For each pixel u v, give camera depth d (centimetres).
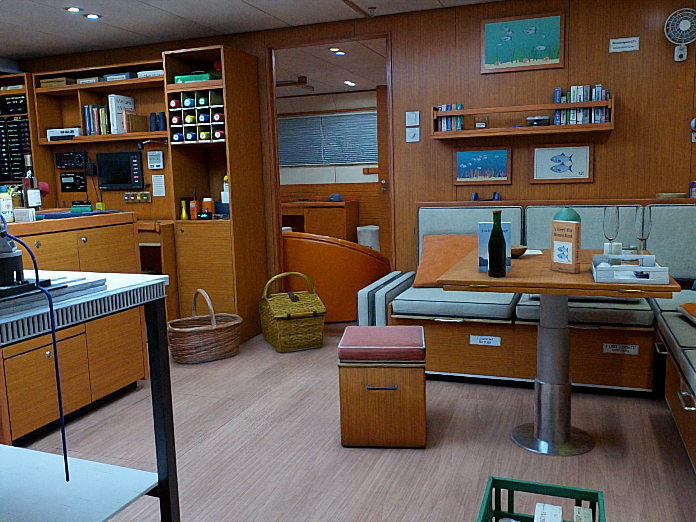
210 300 409.6
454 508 201.1
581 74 354.8
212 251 403.8
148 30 410.0
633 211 330.9
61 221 270.3
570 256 214.8
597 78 352.3
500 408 284.6
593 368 293.9
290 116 785.4
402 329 262.5
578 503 168.4
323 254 443.0
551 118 363.6
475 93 376.4
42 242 261.0
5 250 129.9
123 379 310.1
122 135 439.7
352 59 534.6
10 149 472.5
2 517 160.2
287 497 211.2
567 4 352.3
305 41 408.4
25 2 338.9
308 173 787.6
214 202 427.0
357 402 244.8
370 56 523.5
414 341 243.1
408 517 196.7
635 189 353.4
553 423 243.1
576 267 213.9
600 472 221.9
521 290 203.0
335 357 372.5
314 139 777.0
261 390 318.5
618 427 259.9
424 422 243.1
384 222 625.5
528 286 202.1
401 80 390.9
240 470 231.8
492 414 277.9
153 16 375.6
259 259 430.5
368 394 243.8
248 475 227.7
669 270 325.6
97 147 465.3
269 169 431.1
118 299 149.6
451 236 356.8
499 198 374.6
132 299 154.1
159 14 371.5
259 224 429.6
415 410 242.6
